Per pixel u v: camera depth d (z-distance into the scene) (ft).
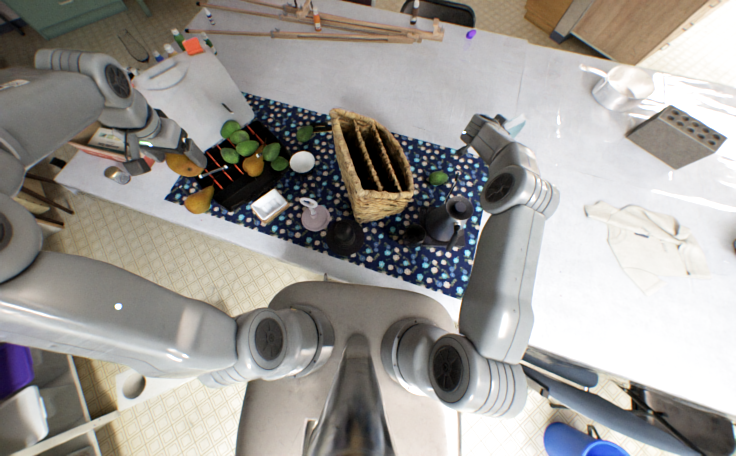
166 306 0.901
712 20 7.842
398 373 1.579
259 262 5.334
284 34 4.065
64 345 0.717
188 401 4.488
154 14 8.112
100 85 1.002
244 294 5.112
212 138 3.118
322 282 1.990
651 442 2.230
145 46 7.607
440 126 3.508
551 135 3.444
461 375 1.107
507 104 3.633
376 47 4.052
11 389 3.570
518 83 3.766
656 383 2.441
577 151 3.353
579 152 3.347
